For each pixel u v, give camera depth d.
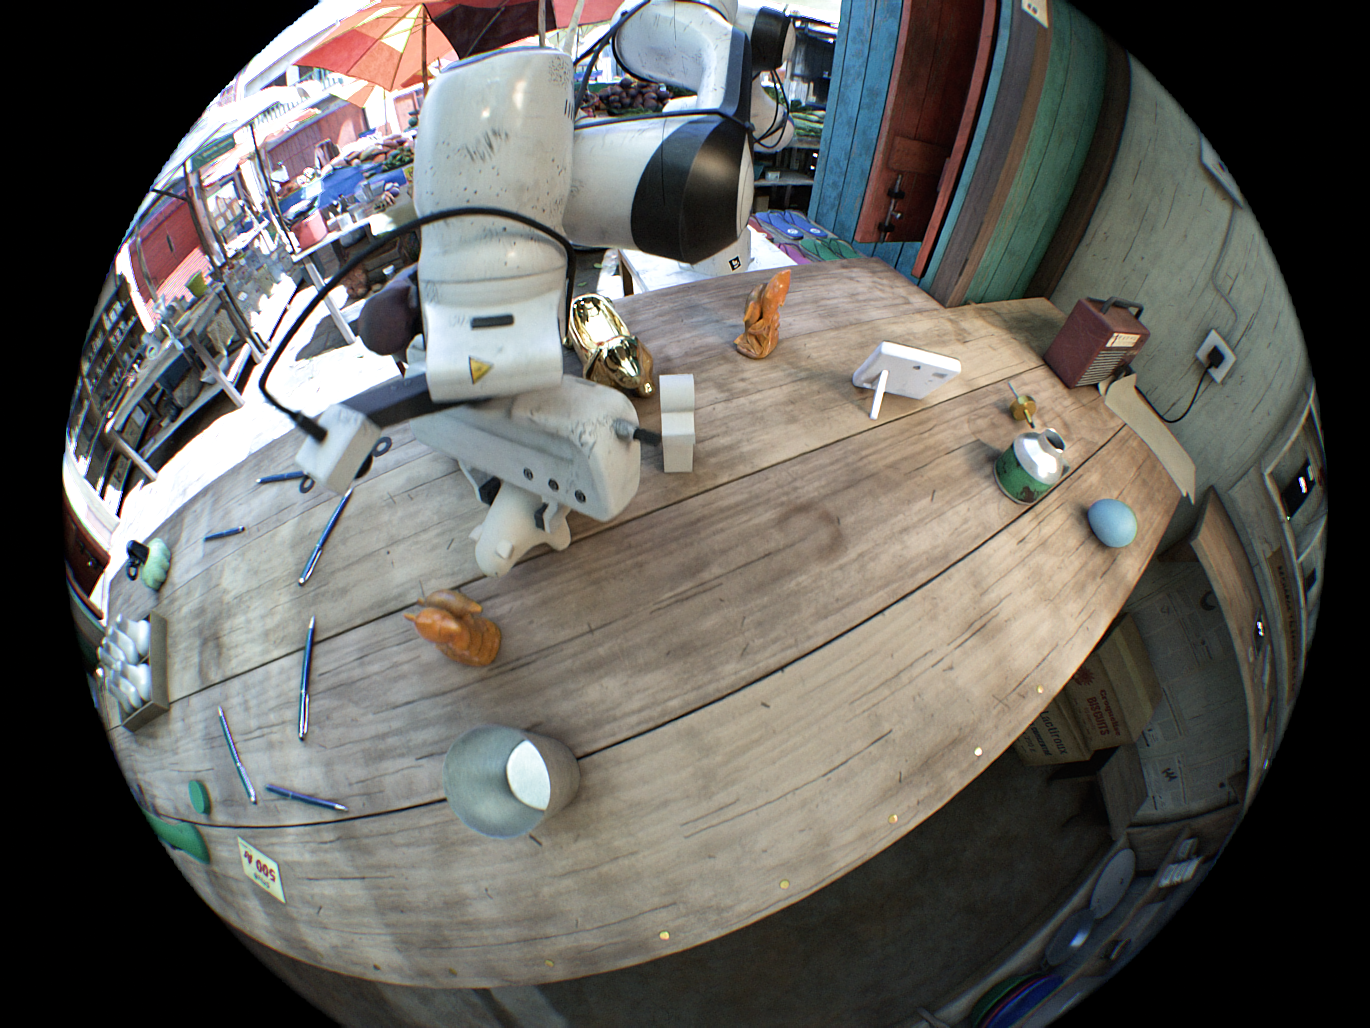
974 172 0.442
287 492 0.402
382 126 5.826
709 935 0.212
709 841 0.255
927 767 0.279
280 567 0.348
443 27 1.399
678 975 0.679
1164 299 0.458
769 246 0.948
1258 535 0.332
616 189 0.198
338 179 2.378
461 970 0.167
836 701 0.313
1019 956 0.496
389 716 0.286
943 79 0.421
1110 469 0.459
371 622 0.334
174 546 0.341
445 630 0.237
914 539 0.392
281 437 0.453
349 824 0.225
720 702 0.313
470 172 0.136
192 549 0.344
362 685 0.297
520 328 0.179
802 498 0.414
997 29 0.215
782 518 0.402
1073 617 0.343
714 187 0.192
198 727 0.222
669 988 0.650
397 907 0.191
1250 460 0.342
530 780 0.273
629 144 0.184
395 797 0.249
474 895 0.214
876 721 0.303
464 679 0.312
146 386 1.042
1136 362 0.599
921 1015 0.472
